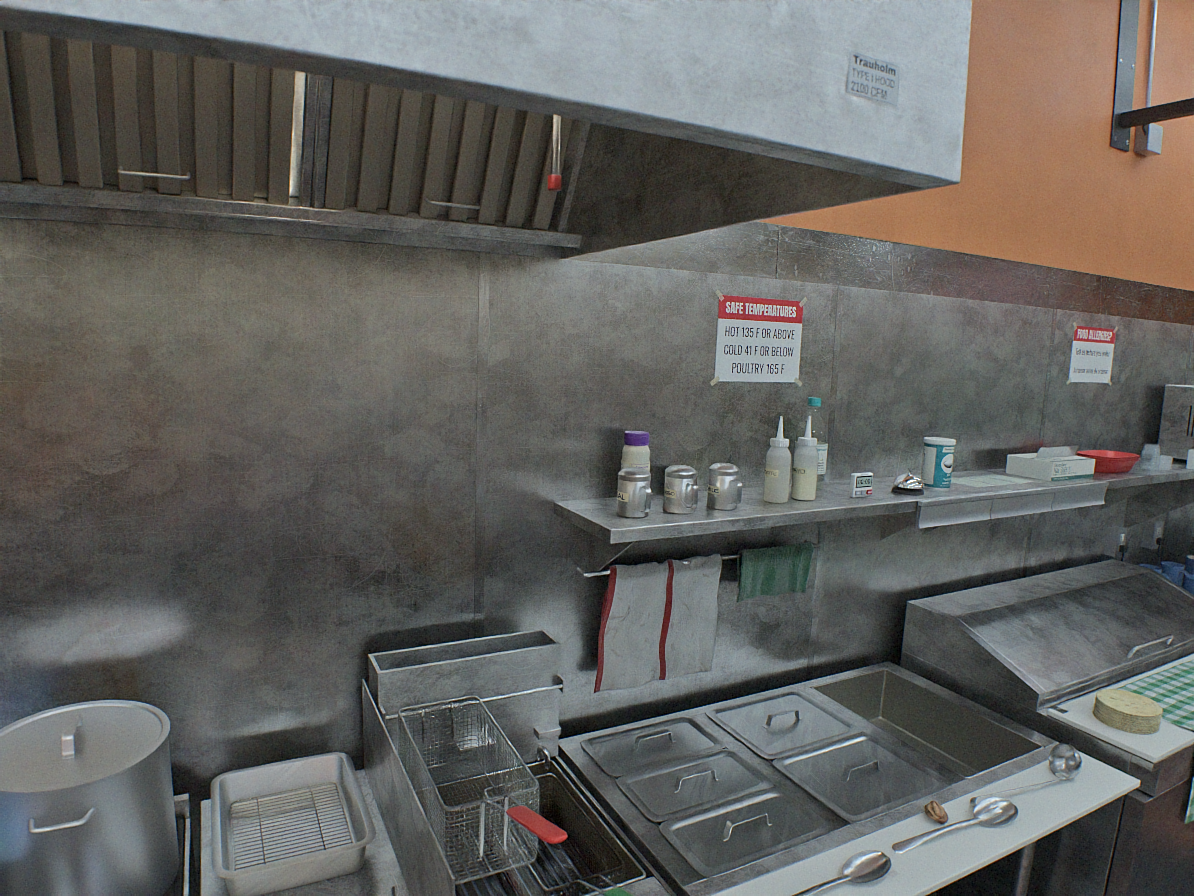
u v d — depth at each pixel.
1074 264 2.517
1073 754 1.653
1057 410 2.581
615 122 0.612
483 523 1.650
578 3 0.554
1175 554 3.163
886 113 0.709
